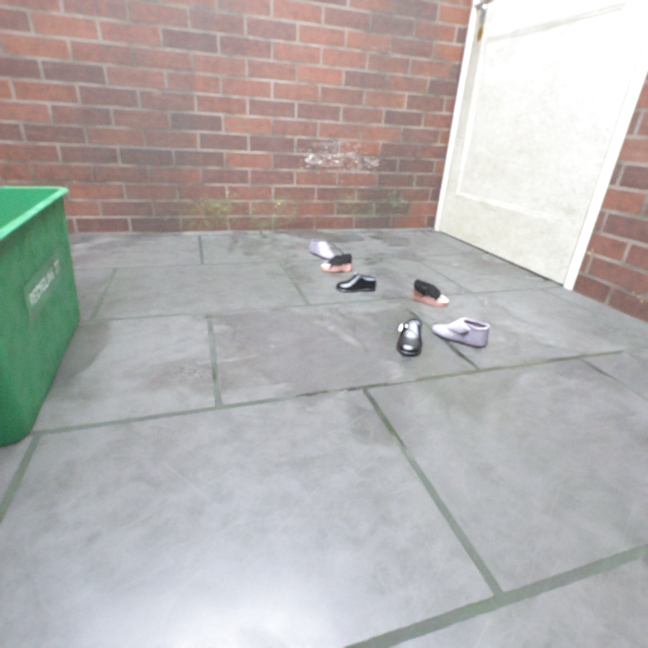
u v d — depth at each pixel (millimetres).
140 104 1697
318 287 1390
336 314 1197
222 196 1952
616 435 768
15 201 954
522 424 782
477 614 466
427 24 1895
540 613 471
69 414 735
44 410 741
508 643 441
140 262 1523
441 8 1884
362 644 432
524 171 1682
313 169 2027
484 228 1936
